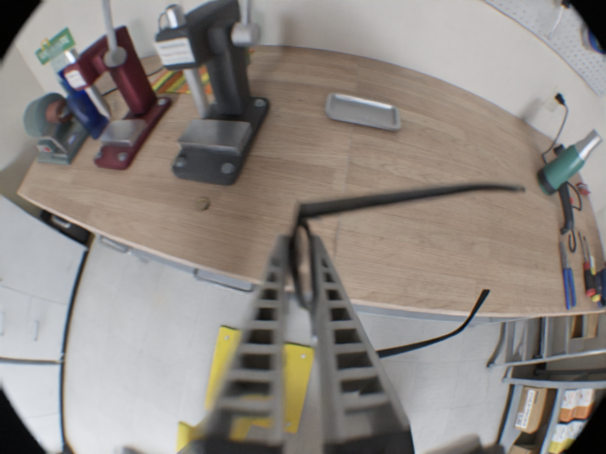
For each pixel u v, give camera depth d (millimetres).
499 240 349
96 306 1047
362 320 1124
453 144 441
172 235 334
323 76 516
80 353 892
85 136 423
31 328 580
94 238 1232
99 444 615
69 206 348
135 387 879
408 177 393
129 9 417
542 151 489
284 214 355
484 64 460
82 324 979
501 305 298
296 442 838
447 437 800
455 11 354
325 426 54
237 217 350
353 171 392
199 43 205
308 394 960
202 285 1167
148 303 1099
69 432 568
